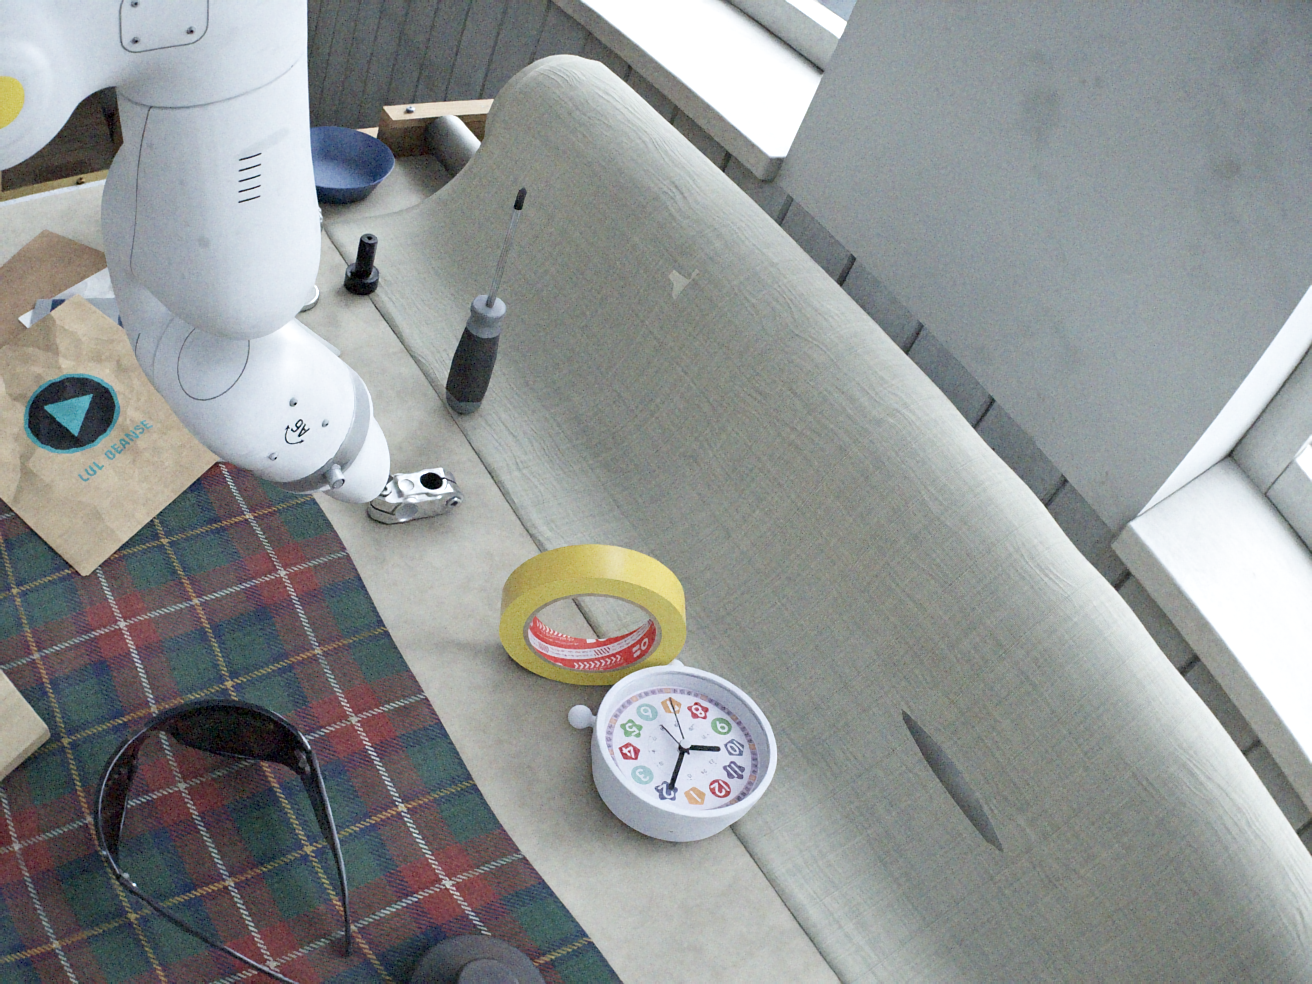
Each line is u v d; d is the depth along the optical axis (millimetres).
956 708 638
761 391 730
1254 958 478
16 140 275
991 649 615
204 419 450
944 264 979
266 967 462
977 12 858
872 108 996
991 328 952
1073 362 885
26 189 816
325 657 607
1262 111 657
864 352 715
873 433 684
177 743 533
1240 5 637
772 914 580
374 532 686
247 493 670
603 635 687
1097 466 888
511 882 546
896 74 959
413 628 645
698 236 778
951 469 661
